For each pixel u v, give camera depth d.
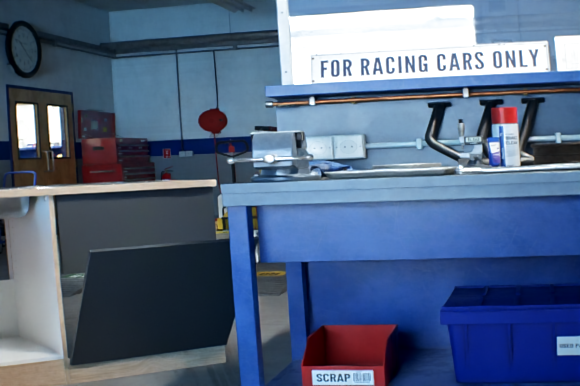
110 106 13.069
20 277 3.757
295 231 2.579
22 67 10.481
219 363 3.718
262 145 2.465
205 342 3.656
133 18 13.070
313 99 3.031
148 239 3.582
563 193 2.325
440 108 2.955
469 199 2.481
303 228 2.574
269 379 3.406
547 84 2.881
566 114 2.913
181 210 3.650
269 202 2.476
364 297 3.087
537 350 2.504
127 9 13.031
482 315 2.510
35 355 3.416
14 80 10.551
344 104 3.052
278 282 5.836
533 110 2.889
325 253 2.565
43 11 11.273
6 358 3.370
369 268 3.080
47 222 3.424
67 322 4.848
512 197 2.459
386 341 2.614
